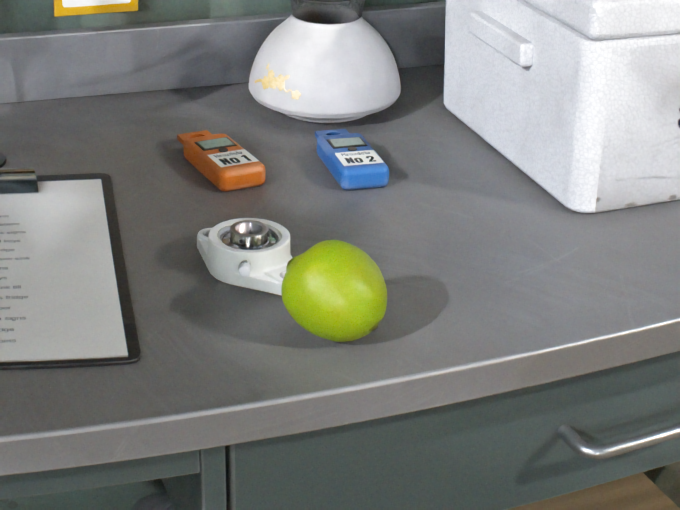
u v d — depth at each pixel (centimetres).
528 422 89.2
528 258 97.2
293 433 78.1
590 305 89.7
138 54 130.5
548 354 83.9
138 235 99.1
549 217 104.6
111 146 117.0
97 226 99.3
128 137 119.4
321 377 79.8
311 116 122.1
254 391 77.9
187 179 110.4
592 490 158.0
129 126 122.2
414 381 80.3
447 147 119.5
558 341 84.7
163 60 131.7
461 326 86.7
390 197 108.0
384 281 84.3
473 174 113.3
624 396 92.1
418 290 91.8
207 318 86.8
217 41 133.3
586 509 153.9
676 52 102.9
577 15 101.7
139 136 119.8
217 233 94.0
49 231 97.9
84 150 115.8
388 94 124.6
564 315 88.3
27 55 126.3
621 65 101.4
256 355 82.2
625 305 89.7
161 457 79.2
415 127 124.5
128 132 120.6
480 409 87.2
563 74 104.7
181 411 75.2
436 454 86.9
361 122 125.4
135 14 132.5
